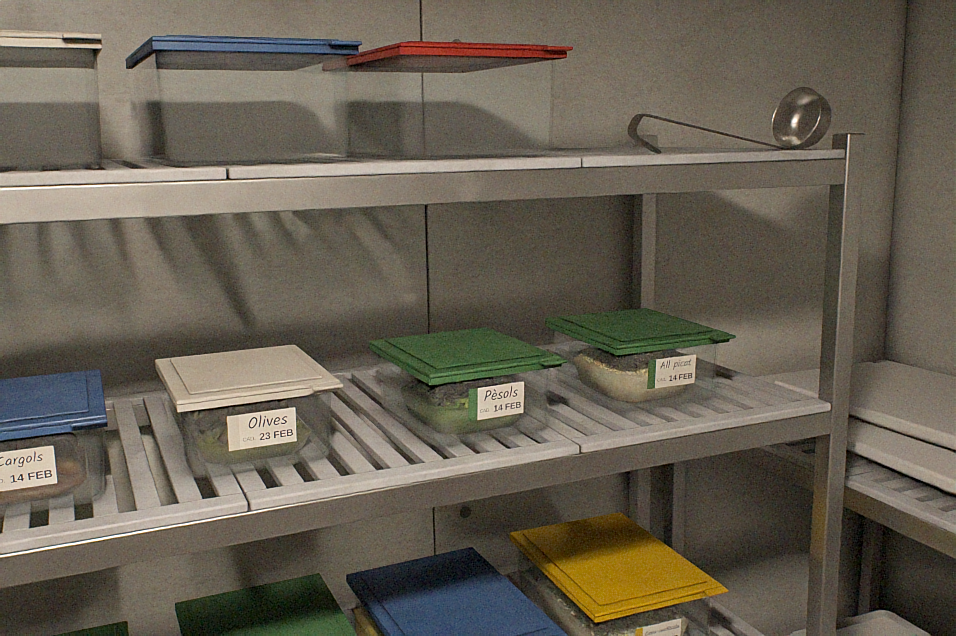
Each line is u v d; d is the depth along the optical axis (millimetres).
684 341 1251
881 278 1981
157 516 930
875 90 1889
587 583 1349
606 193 1078
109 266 1355
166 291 1393
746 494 1927
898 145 1939
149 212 879
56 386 1043
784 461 1498
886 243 1970
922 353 1931
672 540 1805
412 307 1557
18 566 884
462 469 1059
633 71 1655
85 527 906
